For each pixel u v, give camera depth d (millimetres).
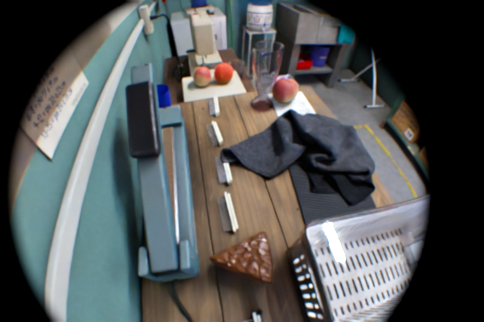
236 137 529
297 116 457
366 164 417
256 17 1566
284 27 1697
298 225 383
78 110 245
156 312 316
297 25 1470
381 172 1458
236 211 409
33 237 148
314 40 1591
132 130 269
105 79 336
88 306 201
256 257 294
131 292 312
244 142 484
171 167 406
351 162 411
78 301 187
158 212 274
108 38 353
